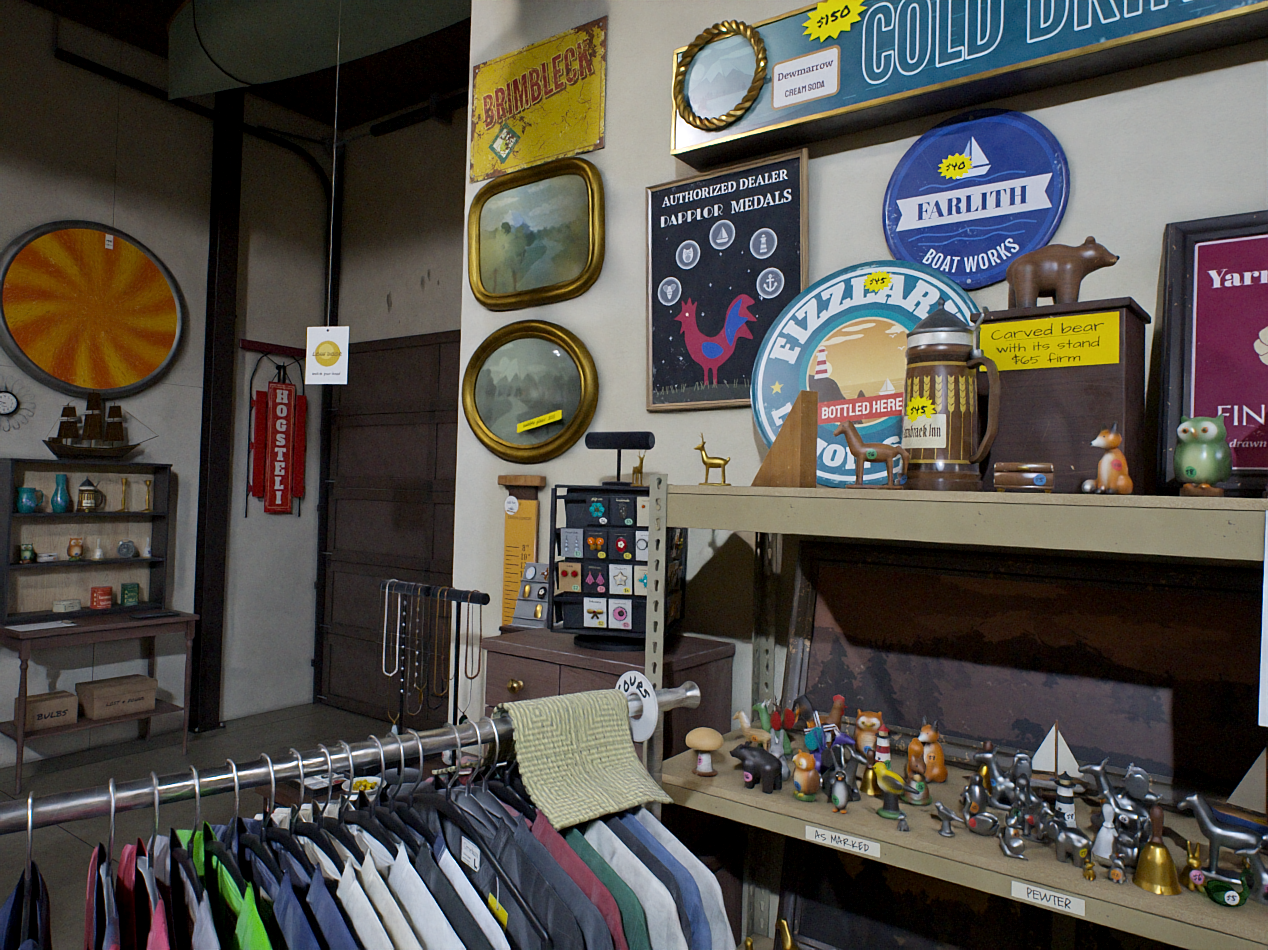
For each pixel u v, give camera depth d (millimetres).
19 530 5228
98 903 935
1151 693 1497
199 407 6140
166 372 5953
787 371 1908
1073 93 1663
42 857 3993
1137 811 1341
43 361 5273
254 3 4411
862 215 1906
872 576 1835
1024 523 1223
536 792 939
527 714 984
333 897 836
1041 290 1486
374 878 794
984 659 1666
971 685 1667
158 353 5827
